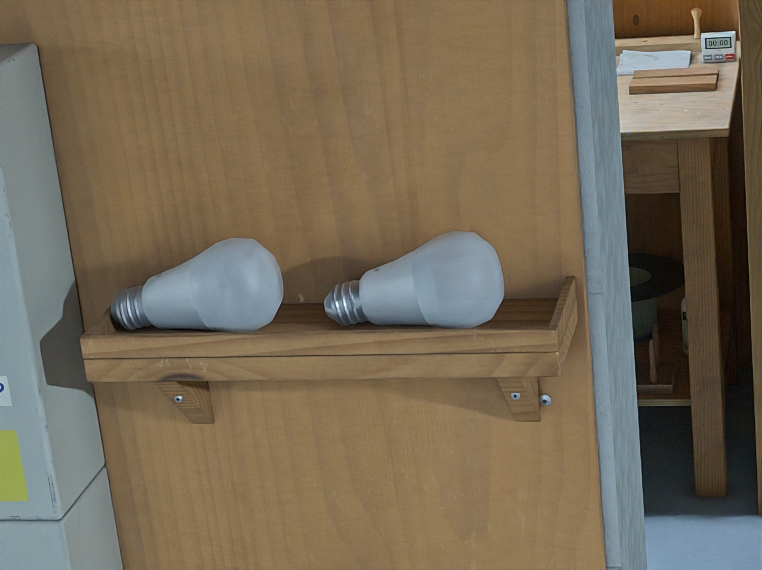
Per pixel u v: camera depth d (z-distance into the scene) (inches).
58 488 48.44
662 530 155.55
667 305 185.10
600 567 49.63
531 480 49.18
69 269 49.45
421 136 46.59
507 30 45.23
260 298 46.18
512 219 46.84
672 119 151.22
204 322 46.71
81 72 47.88
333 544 51.07
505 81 45.67
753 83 144.14
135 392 50.73
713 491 159.94
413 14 45.57
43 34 47.74
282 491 50.83
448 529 50.18
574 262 46.88
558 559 49.81
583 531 49.37
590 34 46.20
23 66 46.93
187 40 47.00
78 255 49.68
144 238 49.11
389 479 50.04
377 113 46.62
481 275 44.79
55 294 48.53
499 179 46.55
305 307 48.43
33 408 47.60
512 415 48.66
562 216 46.54
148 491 51.71
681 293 184.38
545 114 45.74
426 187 47.02
